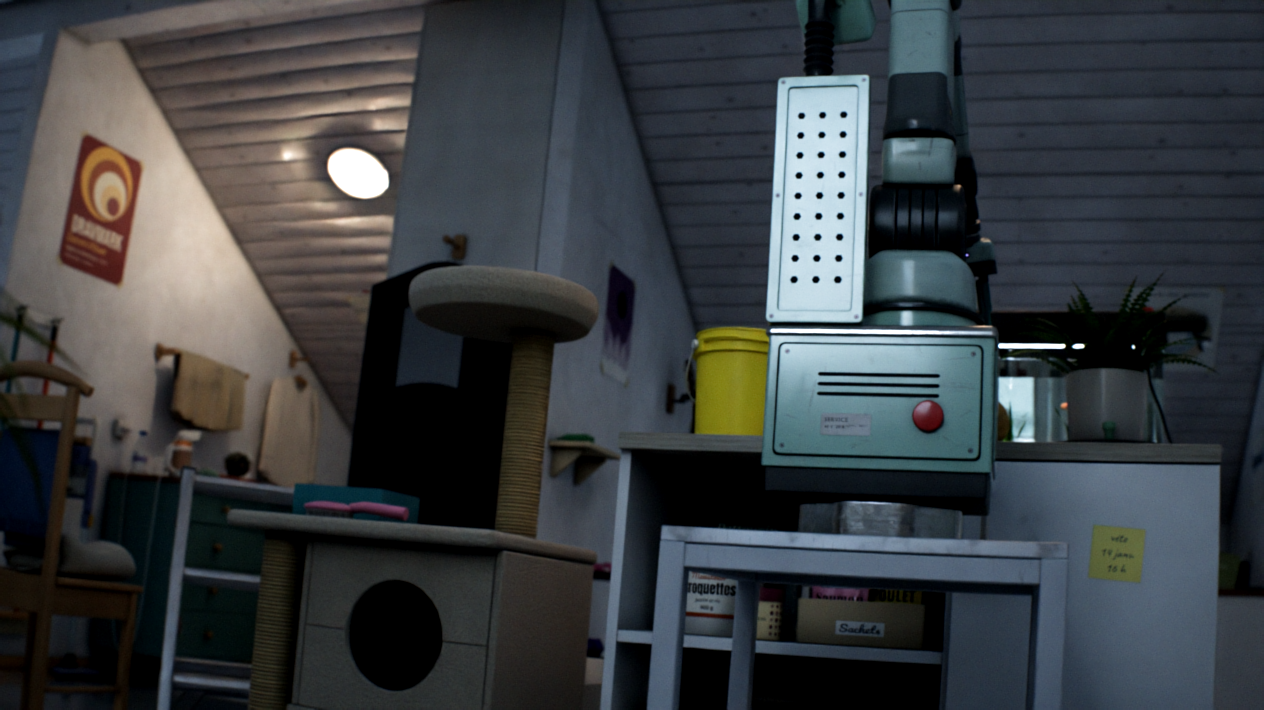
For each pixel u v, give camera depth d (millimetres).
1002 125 4529
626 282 4873
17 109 5731
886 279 1398
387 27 4861
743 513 2200
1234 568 4411
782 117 1430
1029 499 1728
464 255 4395
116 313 5262
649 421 5157
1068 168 4594
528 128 4427
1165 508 1661
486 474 4033
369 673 2290
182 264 5697
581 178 4416
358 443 4215
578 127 4383
